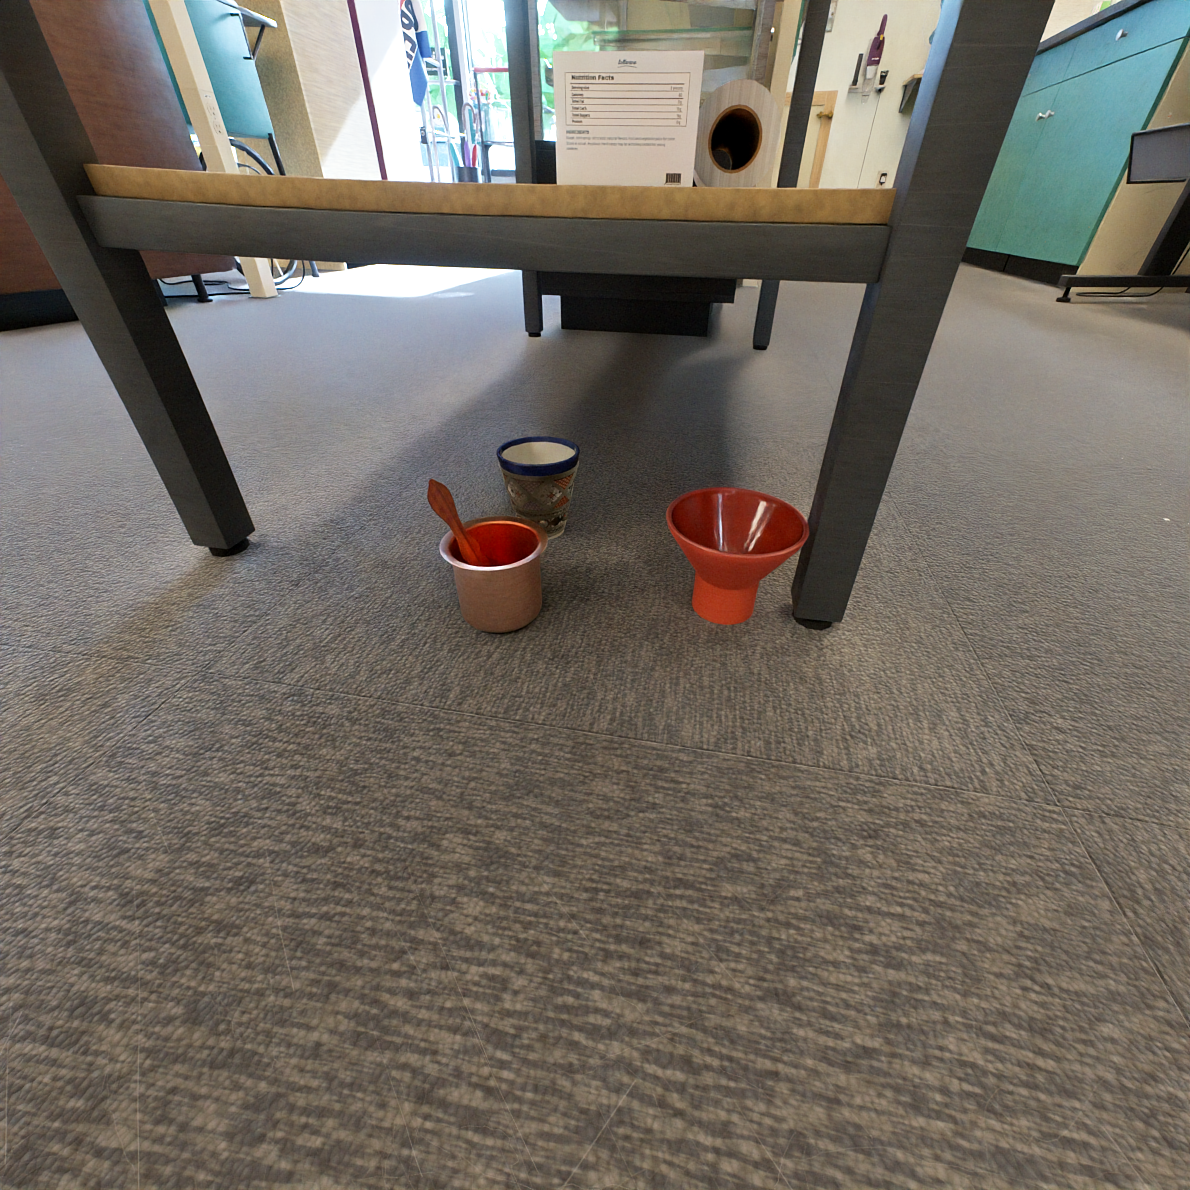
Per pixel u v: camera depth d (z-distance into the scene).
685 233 0.345
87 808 0.338
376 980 0.266
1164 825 0.343
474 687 0.424
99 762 0.364
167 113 1.603
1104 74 2.324
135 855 0.314
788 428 0.917
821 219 0.344
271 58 2.245
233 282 2.197
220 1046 0.247
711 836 0.328
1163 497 0.722
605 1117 0.229
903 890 0.305
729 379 1.159
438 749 0.376
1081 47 2.511
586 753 0.376
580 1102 0.233
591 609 0.506
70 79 1.380
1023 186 2.794
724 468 0.775
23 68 0.369
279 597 0.512
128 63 1.499
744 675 0.440
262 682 0.423
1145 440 0.894
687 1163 0.220
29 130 0.375
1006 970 0.276
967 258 3.470
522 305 1.895
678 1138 0.225
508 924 0.287
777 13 2.016
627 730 0.392
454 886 0.302
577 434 0.875
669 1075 0.240
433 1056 0.244
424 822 0.332
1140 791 0.362
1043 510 0.688
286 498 0.677
